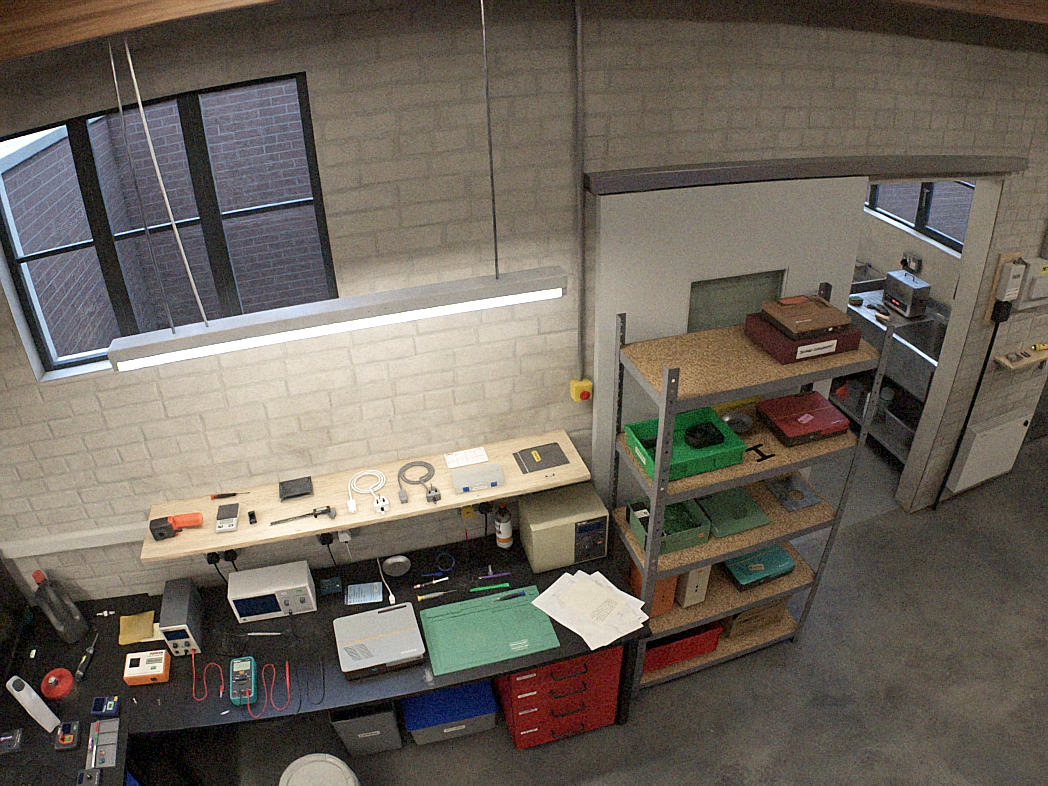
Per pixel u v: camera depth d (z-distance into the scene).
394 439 2.452
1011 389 3.448
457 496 2.312
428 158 1.994
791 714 2.678
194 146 1.858
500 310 2.310
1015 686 2.566
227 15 1.629
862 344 2.287
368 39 1.771
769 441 2.454
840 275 2.553
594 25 1.912
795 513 2.641
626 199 2.156
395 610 2.375
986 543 3.404
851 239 2.481
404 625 2.314
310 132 1.940
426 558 2.676
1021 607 2.961
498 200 2.118
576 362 2.499
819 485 4.010
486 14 1.821
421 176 2.015
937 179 2.542
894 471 4.058
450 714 2.636
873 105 2.286
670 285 2.362
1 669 1.929
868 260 4.638
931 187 3.973
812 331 2.174
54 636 2.253
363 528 2.618
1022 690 2.540
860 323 4.062
